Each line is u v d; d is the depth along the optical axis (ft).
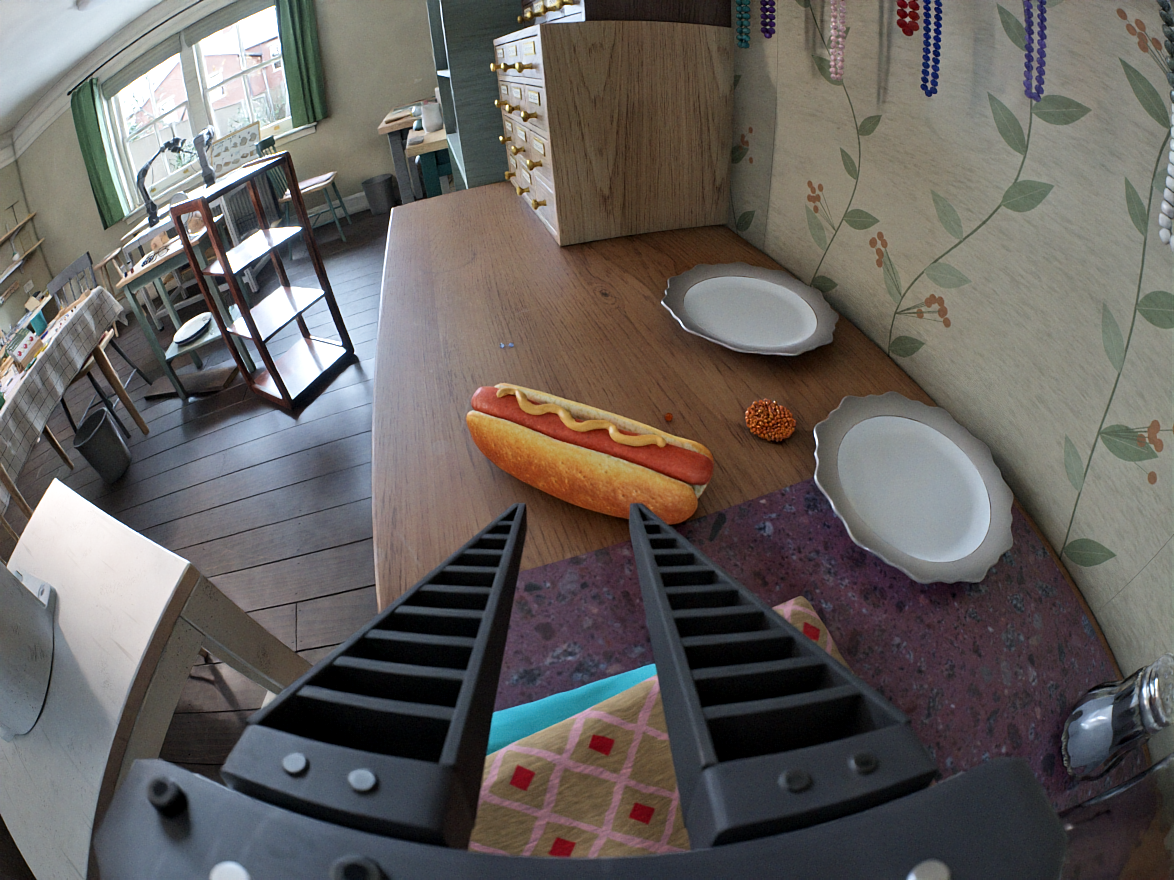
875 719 0.217
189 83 6.640
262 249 4.430
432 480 1.034
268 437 5.133
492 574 0.397
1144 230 0.335
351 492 4.473
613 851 0.467
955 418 1.058
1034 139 0.520
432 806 0.169
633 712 0.600
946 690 0.610
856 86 0.951
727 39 1.322
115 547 0.865
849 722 0.237
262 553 3.987
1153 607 0.413
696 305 1.418
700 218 1.880
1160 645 0.366
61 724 0.479
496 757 0.556
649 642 0.760
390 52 8.383
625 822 0.493
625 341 1.338
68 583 0.768
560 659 0.749
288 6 6.029
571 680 0.723
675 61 1.366
